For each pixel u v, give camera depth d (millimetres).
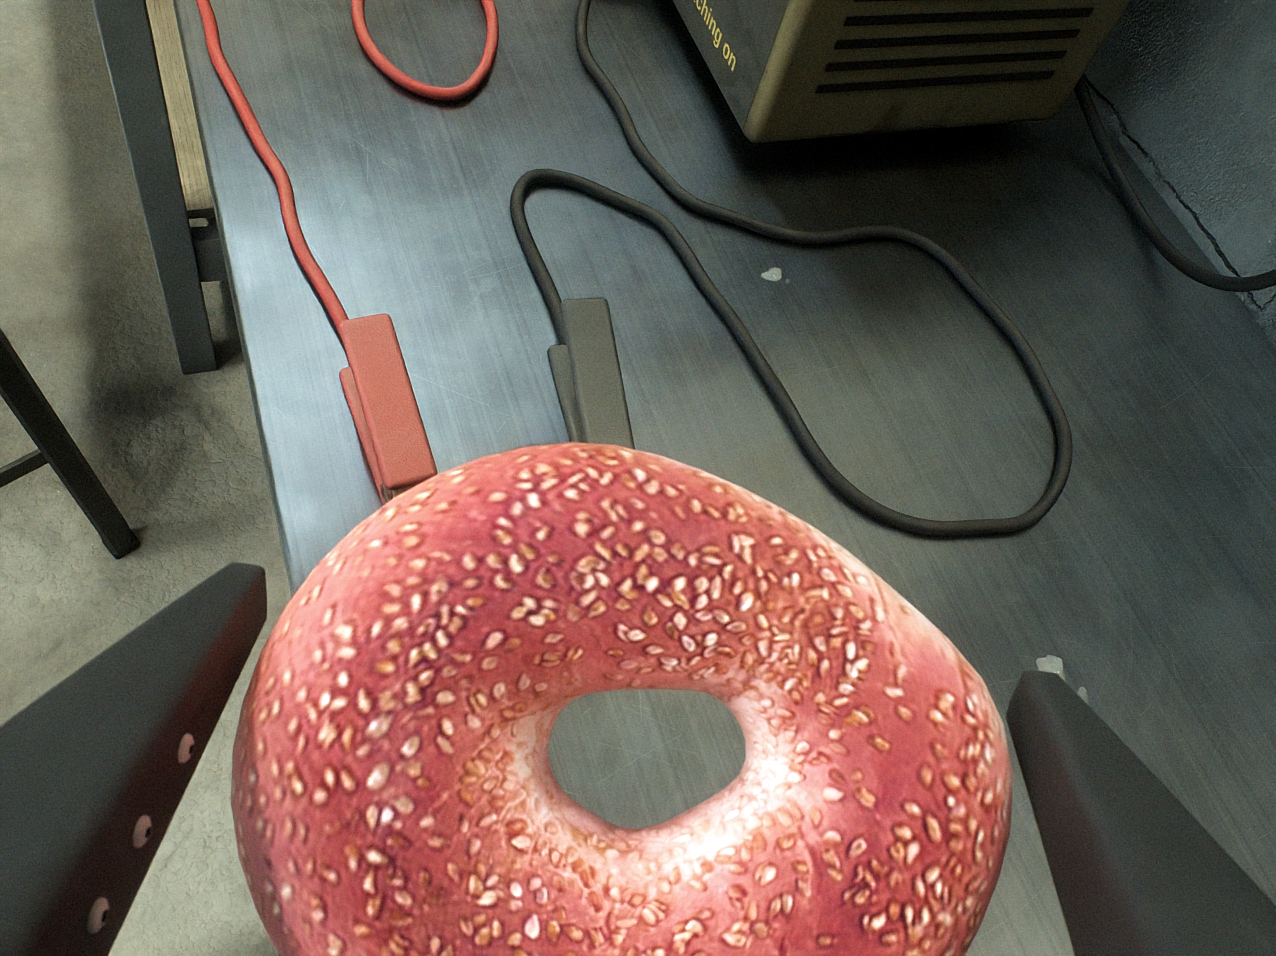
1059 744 128
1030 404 560
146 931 1050
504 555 125
